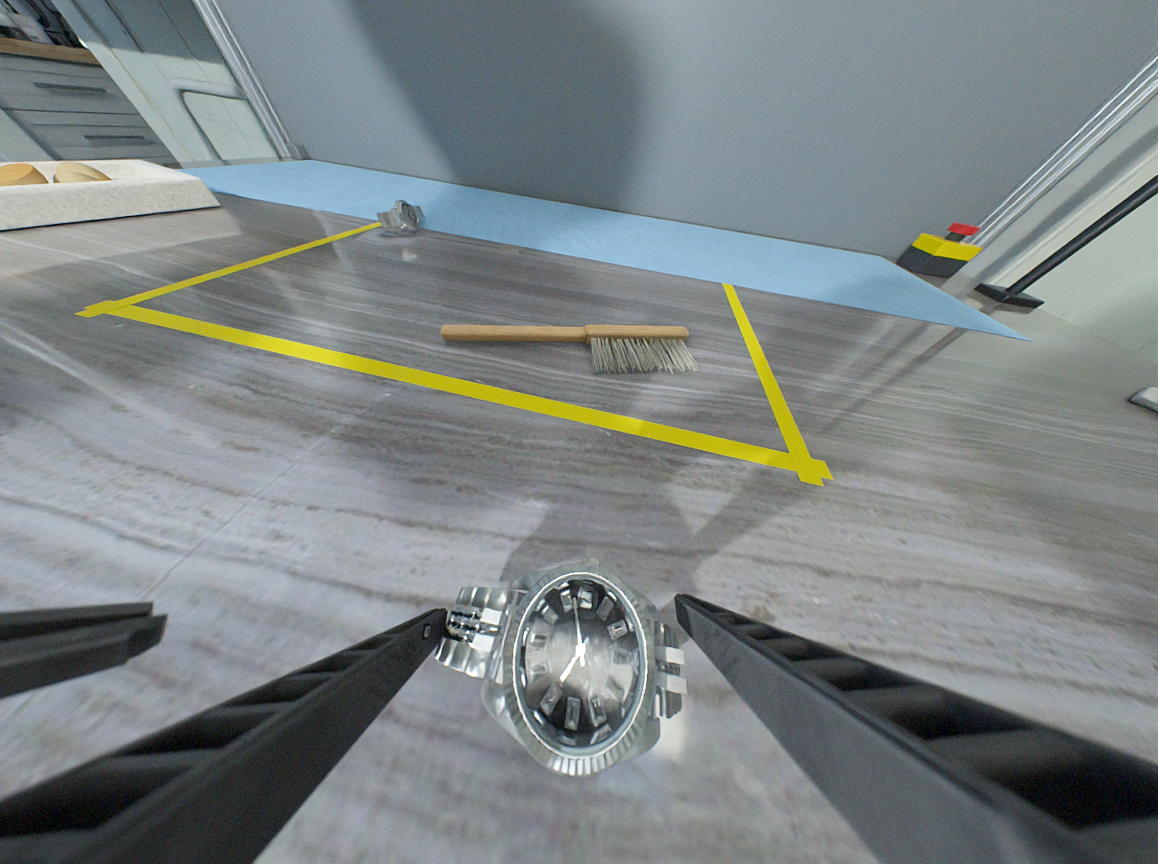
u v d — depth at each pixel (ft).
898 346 0.973
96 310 0.661
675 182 1.890
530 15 1.500
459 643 0.234
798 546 0.439
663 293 1.085
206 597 0.324
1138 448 0.707
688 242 1.646
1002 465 0.613
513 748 0.271
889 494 0.527
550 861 0.231
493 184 2.123
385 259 1.038
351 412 0.531
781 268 1.473
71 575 0.326
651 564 0.399
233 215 1.193
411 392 0.583
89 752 0.245
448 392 0.594
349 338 0.688
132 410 0.486
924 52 1.339
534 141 1.885
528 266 1.135
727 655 0.199
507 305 0.888
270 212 1.268
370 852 0.226
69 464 0.412
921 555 0.450
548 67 1.625
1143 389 0.901
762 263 1.501
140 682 0.275
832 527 0.468
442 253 1.137
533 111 1.776
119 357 0.568
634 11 1.423
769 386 0.727
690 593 0.378
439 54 1.677
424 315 0.797
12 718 0.253
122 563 0.338
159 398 0.509
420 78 1.772
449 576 0.363
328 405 0.537
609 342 0.753
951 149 1.539
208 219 1.133
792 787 0.272
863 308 1.188
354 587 0.345
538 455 0.507
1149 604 0.433
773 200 1.854
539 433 0.543
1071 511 0.544
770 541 0.440
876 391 0.764
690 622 0.260
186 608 0.316
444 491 0.442
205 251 0.933
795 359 0.839
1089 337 1.232
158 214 1.115
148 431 0.461
